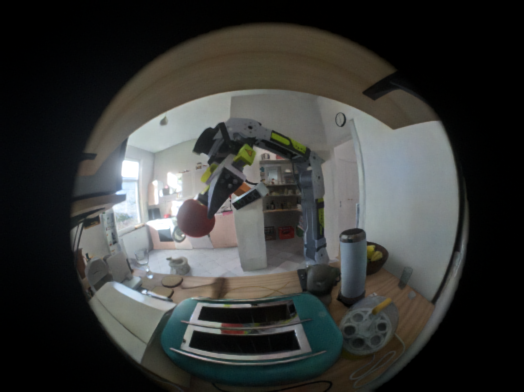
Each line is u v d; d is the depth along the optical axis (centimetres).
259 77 7.1
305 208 42.7
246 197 26.4
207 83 6.4
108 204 15.1
